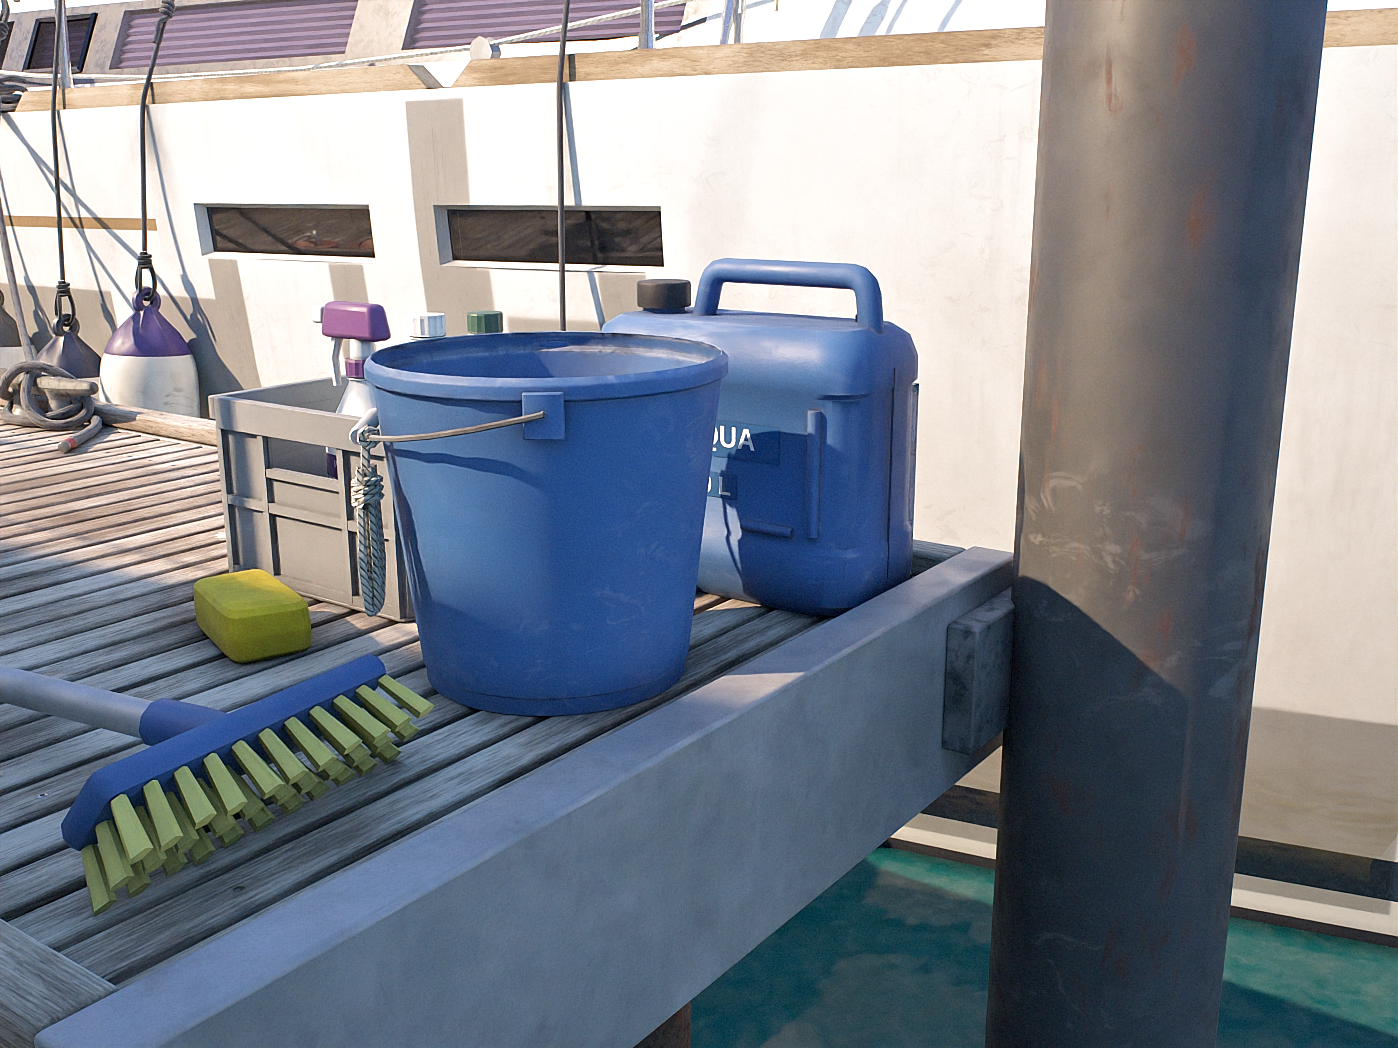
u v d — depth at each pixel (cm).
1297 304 197.1
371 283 276.9
